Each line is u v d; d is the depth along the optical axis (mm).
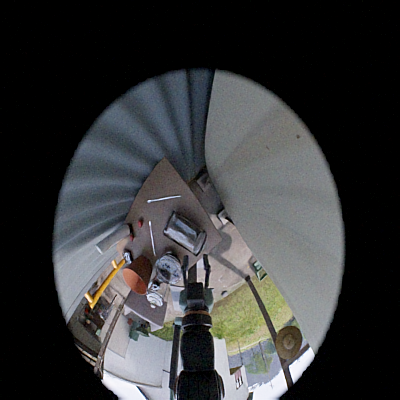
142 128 68
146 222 288
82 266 101
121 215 261
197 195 957
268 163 56
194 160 463
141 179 219
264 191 95
